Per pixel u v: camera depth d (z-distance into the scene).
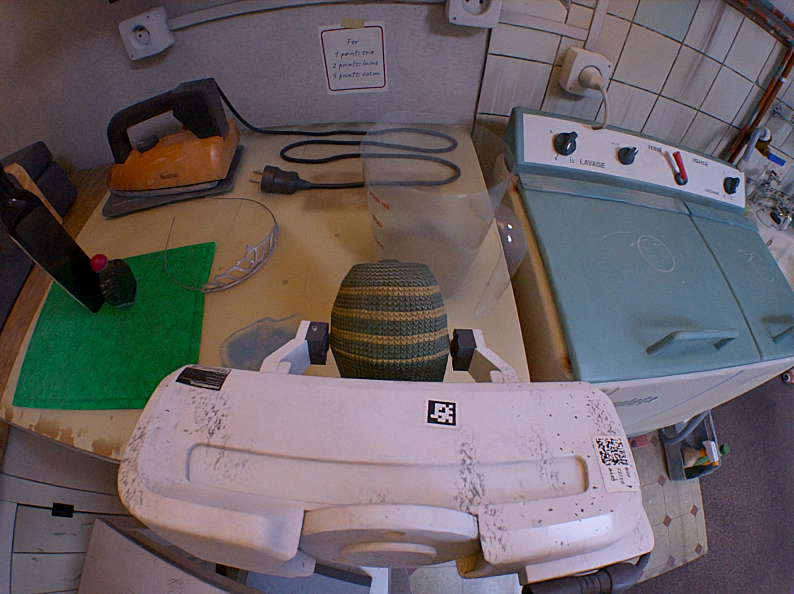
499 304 0.335
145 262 0.352
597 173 0.433
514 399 0.127
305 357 0.165
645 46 0.357
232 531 0.070
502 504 0.092
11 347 0.299
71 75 0.358
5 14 0.200
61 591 0.260
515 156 0.432
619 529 0.081
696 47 0.327
